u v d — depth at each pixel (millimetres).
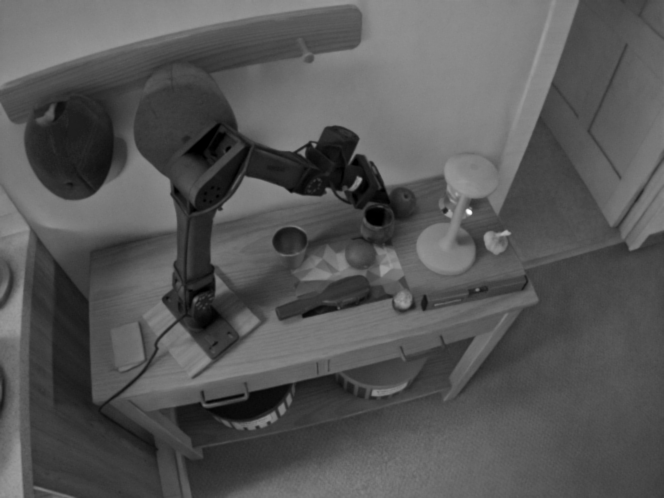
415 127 1083
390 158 1152
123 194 1024
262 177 820
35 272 996
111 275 1086
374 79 941
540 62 969
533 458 1564
